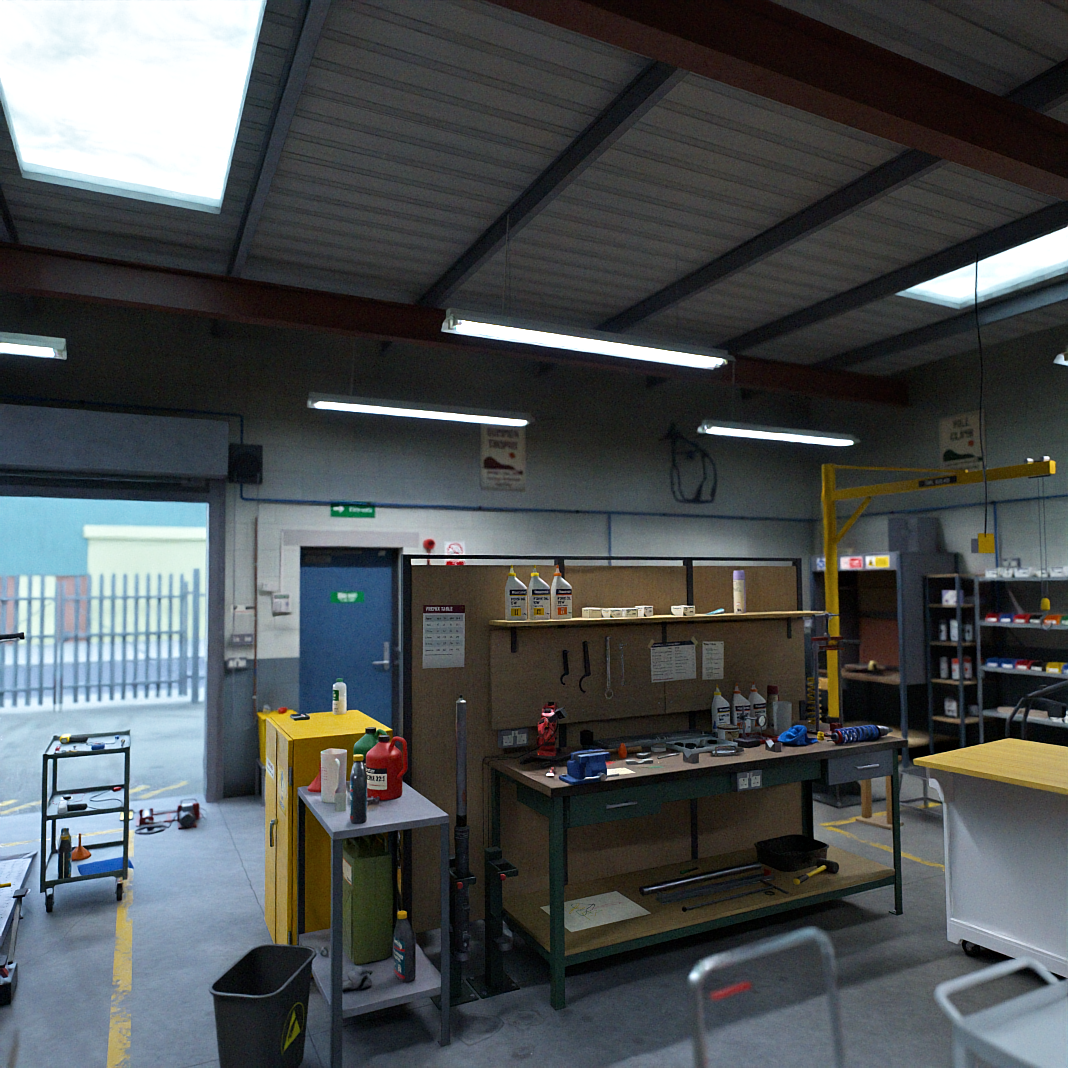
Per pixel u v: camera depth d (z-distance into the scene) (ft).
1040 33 10.619
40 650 36.429
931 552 24.846
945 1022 10.184
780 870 13.568
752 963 11.802
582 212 15.636
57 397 19.919
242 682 21.544
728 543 29.193
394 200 15.084
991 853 11.661
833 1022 5.847
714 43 9.152
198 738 29.627
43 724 32.941
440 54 10.939
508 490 25.290
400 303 19.155
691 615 13.915
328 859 11.658
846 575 28.178
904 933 12.762
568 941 10.975
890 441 27.916
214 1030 10.141
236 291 17.684
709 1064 9.339
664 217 15.879
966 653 25.254
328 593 23.330
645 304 20.535
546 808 11.287
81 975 11.608
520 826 12.860
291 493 22.344
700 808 14.457
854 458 29.313
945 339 24.083
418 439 24.078
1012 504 23.986
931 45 10.839
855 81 10.168
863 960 11.866
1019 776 10.756
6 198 14.880
